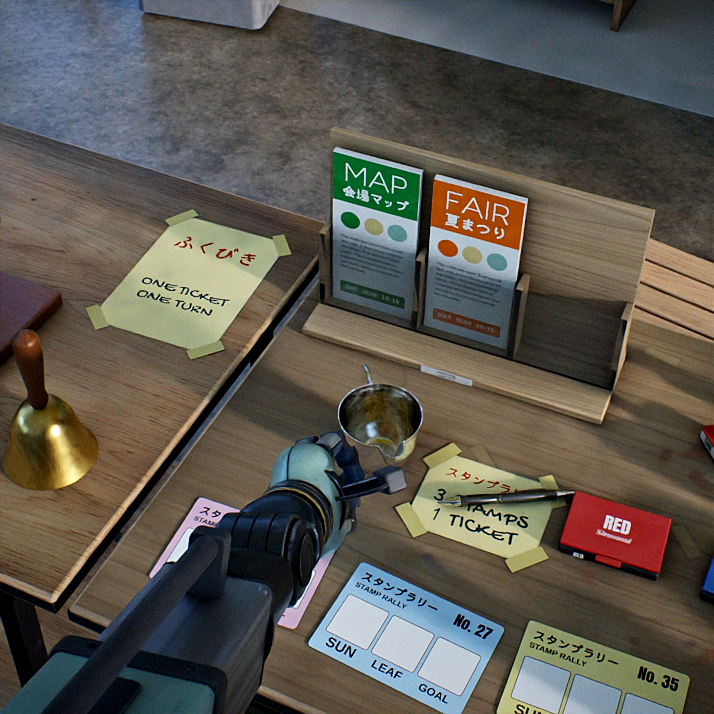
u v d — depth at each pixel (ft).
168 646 2.072
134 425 4.140
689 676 3.505
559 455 4.127
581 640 3.575
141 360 4.379
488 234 4.161
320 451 3.150
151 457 4.035
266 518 2.692
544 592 3.702
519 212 4.056
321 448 3.168
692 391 4.392
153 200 5.104
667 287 6.173
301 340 4.498
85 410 4.181
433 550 3.802
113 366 4.349
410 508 3.919
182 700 1.874
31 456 3.870
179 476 3.979
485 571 3.750
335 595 3.658
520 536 3.856
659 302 6.081
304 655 3.498
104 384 4.280
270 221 5.033
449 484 4.004
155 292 4.659
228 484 3.964
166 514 3.859
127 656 1.829
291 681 3.433
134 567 3.700
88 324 4.509
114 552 3.739
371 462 3.901
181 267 4.779
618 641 3.583
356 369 4.396
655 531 3.829
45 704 1.809
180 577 2.075
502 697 3.422
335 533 3.088
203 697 1.896
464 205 4.124
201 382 4.309
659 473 4.087
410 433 4.065
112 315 4.549
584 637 3.588
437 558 3.779
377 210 4.287
